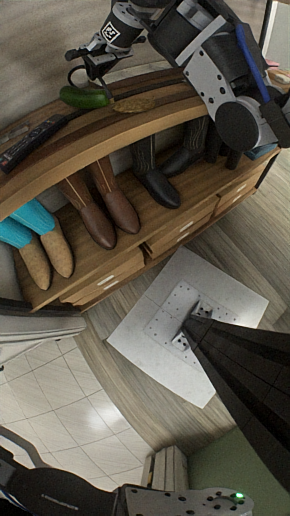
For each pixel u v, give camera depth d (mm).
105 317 938
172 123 314
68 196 517
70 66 348
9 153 237
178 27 117
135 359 465
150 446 534
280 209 1264
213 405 664
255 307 529
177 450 499
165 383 424
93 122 291
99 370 781
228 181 764
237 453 370
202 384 417
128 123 283
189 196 727
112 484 326
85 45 171
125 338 499
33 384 688
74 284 572
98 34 165
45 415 584
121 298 995
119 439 554
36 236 600
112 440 547
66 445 482
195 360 451
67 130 289
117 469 417
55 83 361
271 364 70
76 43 303
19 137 303
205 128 630
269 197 1324
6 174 235
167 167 751
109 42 168
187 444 536
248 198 1321
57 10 199
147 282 1040
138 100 318
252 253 1102
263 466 223
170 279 593
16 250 626
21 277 568
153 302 556
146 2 111
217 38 102
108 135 267
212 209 1017
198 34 122
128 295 1003
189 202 713
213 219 1147
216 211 1089
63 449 458
